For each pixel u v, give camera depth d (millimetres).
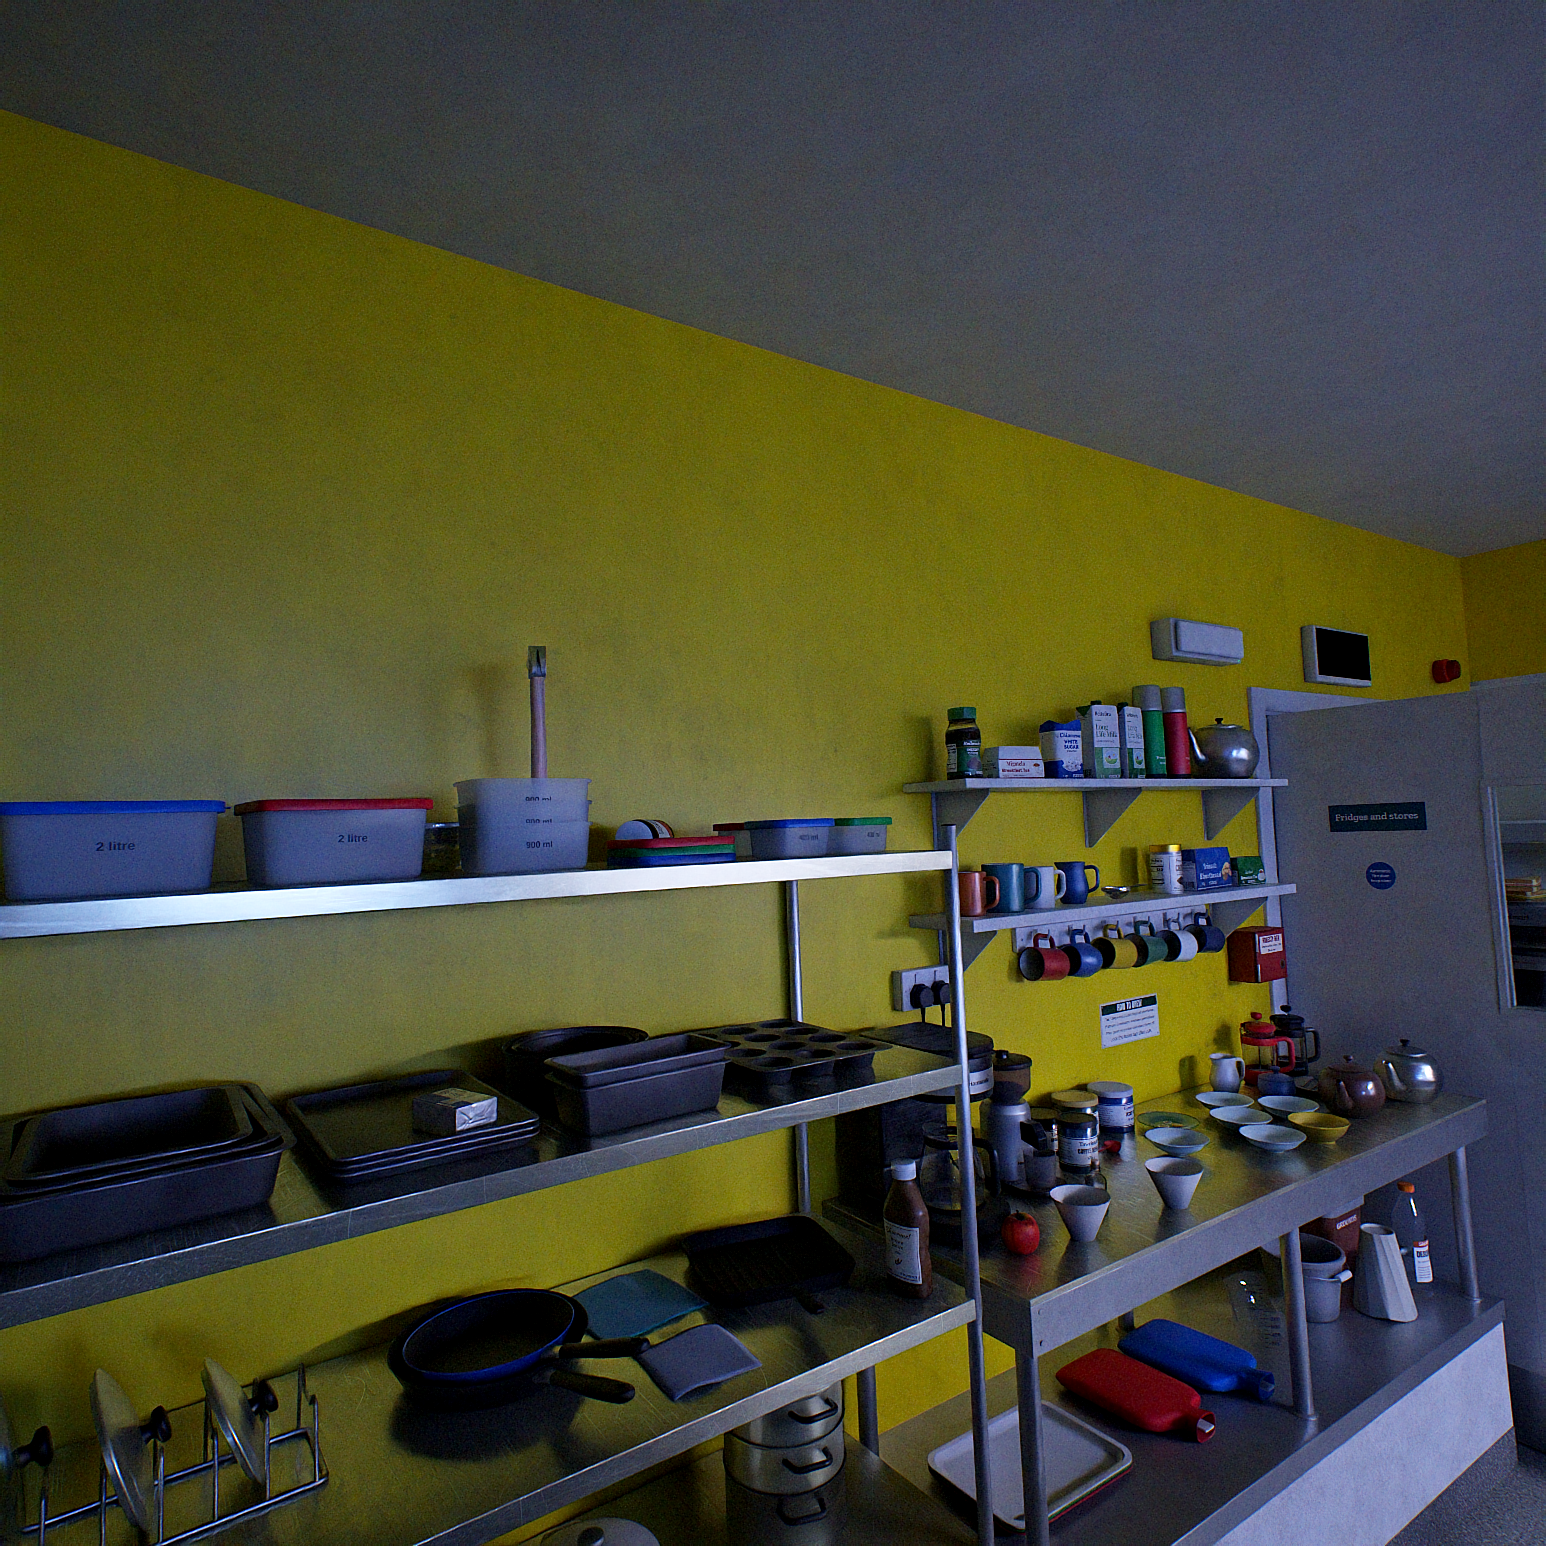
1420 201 1696
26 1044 1307
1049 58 1343
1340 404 2512
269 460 1529
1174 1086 2721
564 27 1262
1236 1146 2256
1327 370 2317
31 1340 1289
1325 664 3300
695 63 1326
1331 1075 2461
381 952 1565
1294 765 3061
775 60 1326
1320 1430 2020
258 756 1487
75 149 1419
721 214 1644
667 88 1368
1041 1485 1603
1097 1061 2544
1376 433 2715
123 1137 1263
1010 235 1735
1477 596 4050
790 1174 1976
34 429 1364
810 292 1889
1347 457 2888
